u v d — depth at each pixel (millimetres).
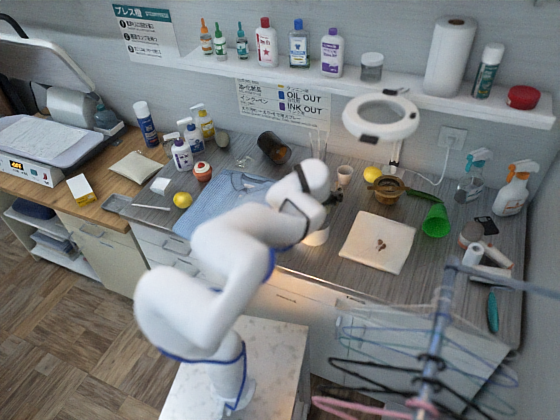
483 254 1239
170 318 656
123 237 1644
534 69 1136
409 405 678
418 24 1183
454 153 1422
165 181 1528
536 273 1133
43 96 2237
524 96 1093
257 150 1681
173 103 1843
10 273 2408
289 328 1254
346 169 1504
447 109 1146
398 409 1411
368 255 1241
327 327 1441
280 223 802
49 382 1922
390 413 741
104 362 1976
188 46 1587
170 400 1121
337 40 1210
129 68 1806
